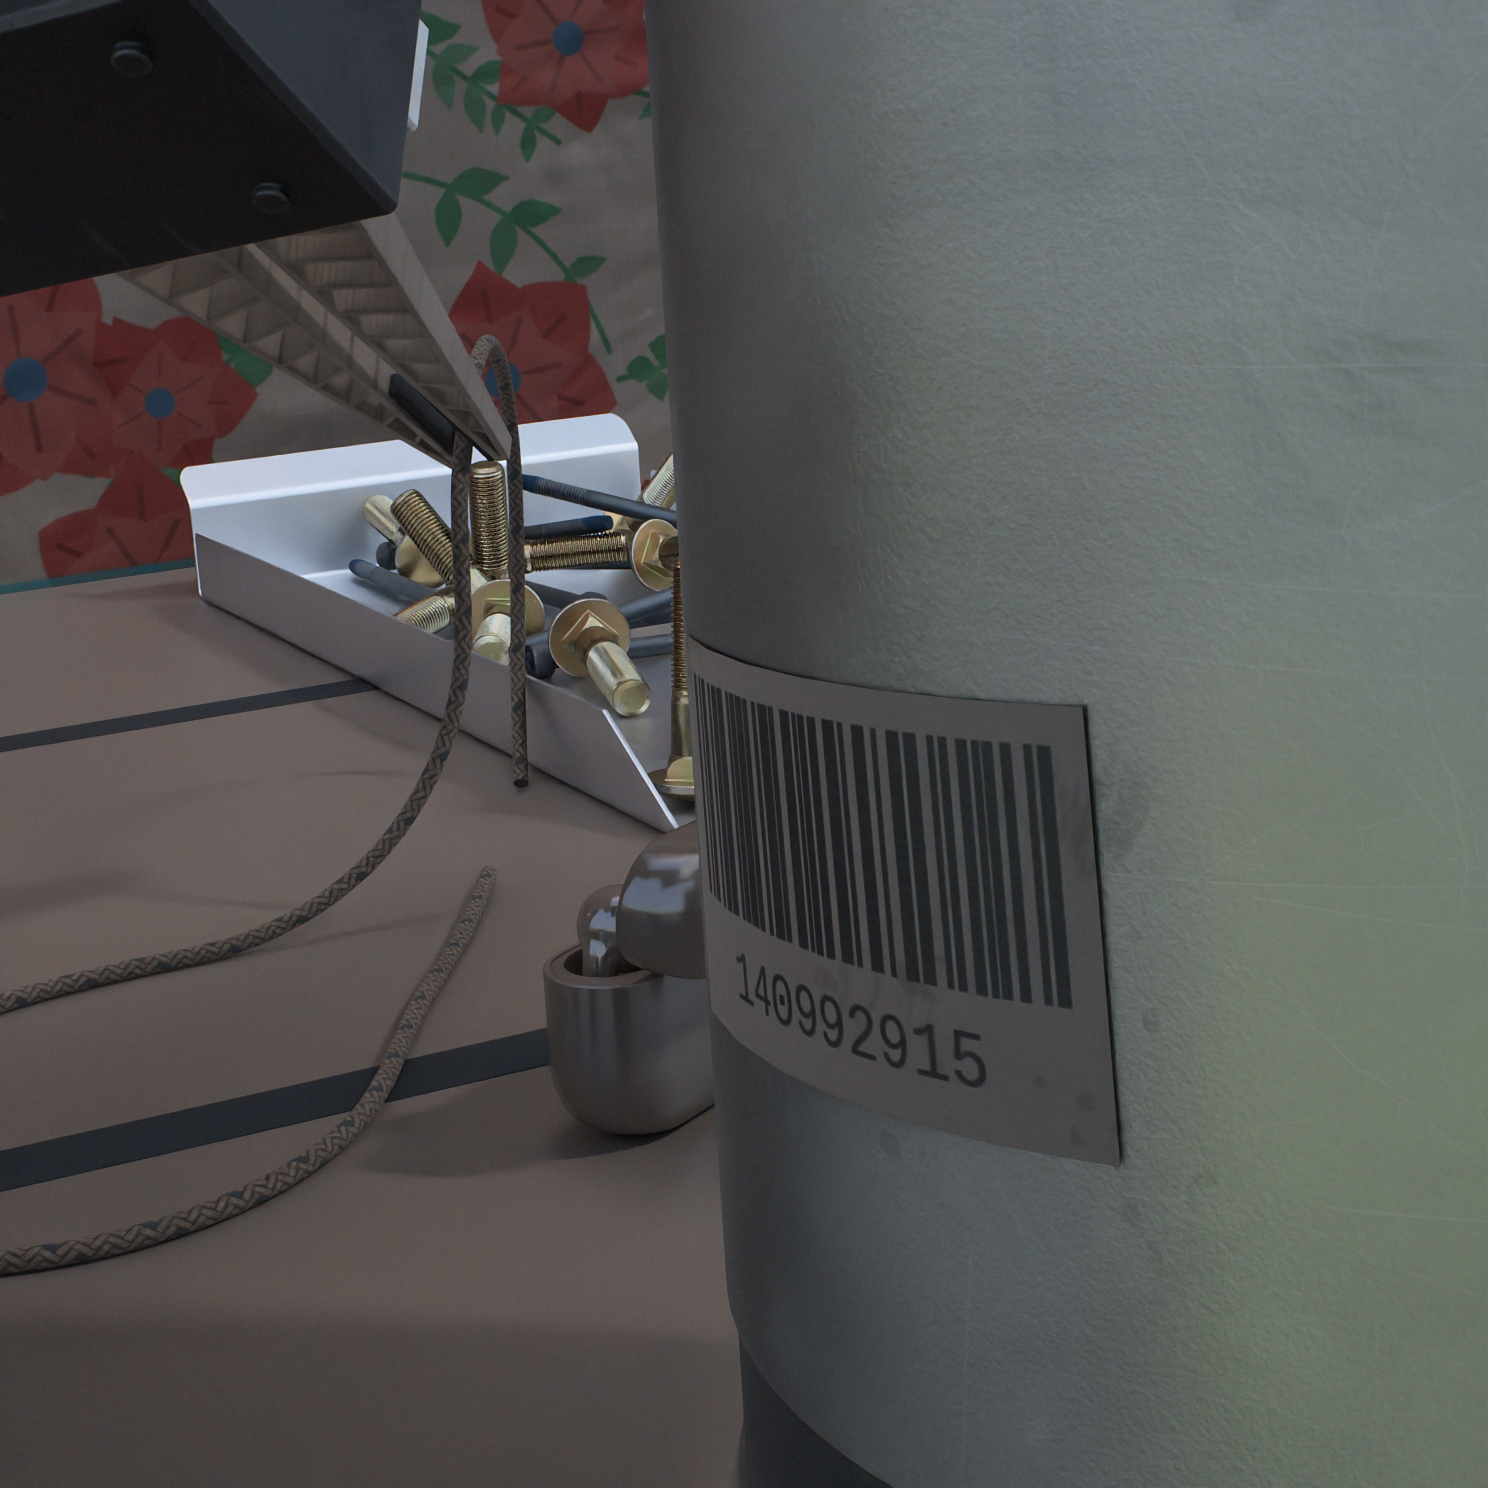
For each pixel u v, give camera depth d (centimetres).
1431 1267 11.8
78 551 93.4
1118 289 11.3
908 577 12.4
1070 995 12.3
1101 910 12.1
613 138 99.3
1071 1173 12.5
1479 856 11.3
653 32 13.9
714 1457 32.6
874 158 12.0
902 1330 13.6
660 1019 41.5
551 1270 38.0
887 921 13.0
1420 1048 11.6
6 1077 46.7
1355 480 11.0
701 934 40.1
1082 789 11.9
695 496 14.2
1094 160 11.2
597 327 100.6
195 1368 35.7
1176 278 11.1
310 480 90.8
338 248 47.7
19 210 42.1
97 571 93.8
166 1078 46.3
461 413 53.7
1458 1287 11.8
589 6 97.8
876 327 12.2
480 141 97.0
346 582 90.0
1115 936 12.1
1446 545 11.0
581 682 73.5
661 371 102.2
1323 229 10.8
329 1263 38.6
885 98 11.8
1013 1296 12.9
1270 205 10.9
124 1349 36.3
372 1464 32.9
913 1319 13.5
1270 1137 11.9
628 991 41.1
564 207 99.0
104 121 39.7
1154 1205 12.3
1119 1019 12.2
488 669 66.4
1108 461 11.5
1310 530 11.1
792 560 13.1
